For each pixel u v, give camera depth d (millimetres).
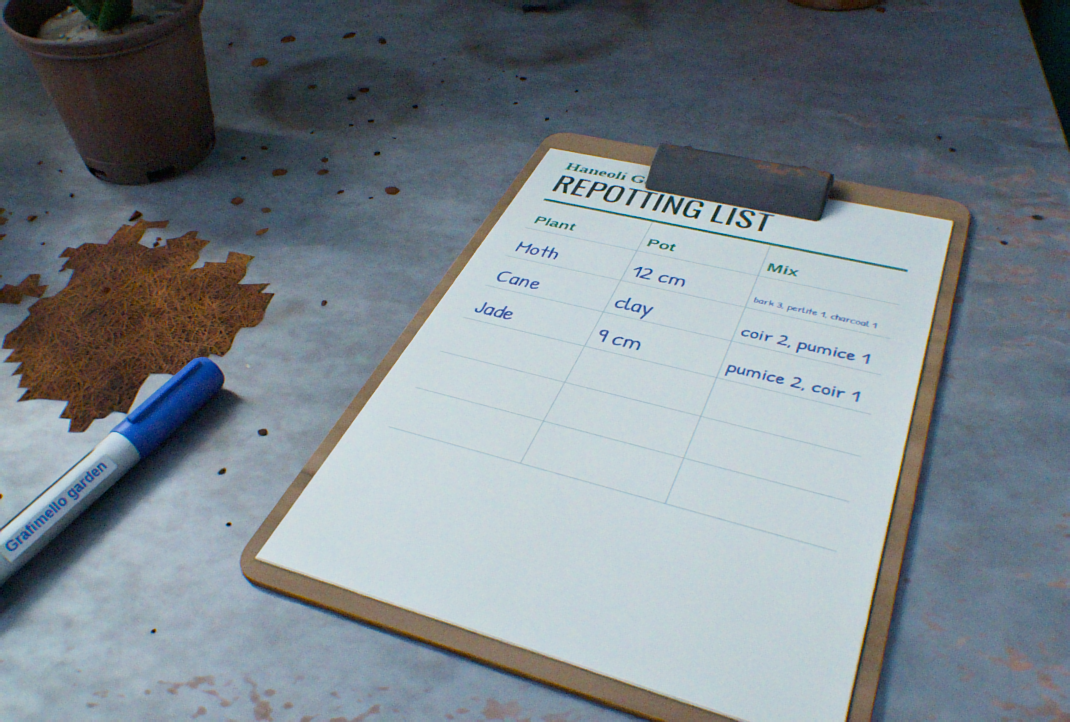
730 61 672
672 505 410
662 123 621
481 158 603
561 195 564
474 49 697
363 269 533
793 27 701
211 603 392
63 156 623
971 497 413
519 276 515
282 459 443
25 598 397
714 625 371
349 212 570
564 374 465
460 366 471
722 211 547
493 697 360
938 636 370
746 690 352
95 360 491
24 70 703
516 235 540
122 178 594
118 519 423
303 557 399
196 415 463
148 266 539
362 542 403
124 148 579
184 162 600
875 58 667
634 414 445
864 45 679
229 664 373
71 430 460
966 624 373
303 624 384
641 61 677
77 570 406
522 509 411
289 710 360
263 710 360
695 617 373
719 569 387
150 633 384
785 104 631
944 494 415
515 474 424
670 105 636
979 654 364
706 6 729
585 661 362
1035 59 657
